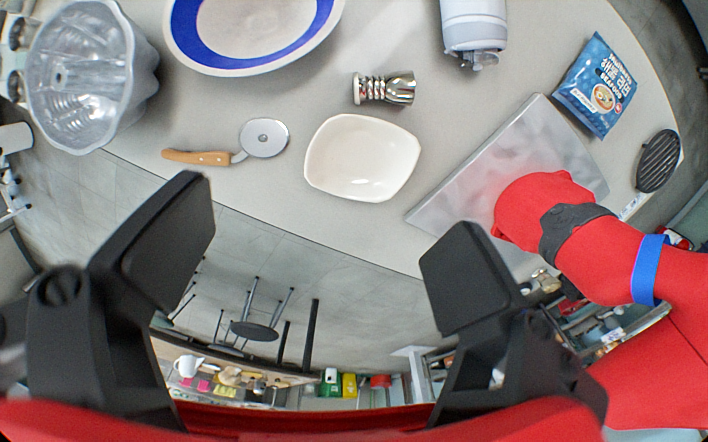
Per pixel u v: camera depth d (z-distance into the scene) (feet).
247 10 0.555
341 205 1.178
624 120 0.814
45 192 3.496
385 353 8.573
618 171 1.022
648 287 0.363
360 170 1.037
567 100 0.755
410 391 9.831
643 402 0.190
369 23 0.654
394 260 1.428
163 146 0.938
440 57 0.739
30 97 0.403
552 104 0.824
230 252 4.680
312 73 0.787
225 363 3.198
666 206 4.051
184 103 0.819
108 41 0.508
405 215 1.206
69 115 0.608
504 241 1.281
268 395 8.650
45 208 3.812
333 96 0.852
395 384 12.623
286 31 0.612
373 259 1.419
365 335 7.226
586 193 0.782
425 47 0.715
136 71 0.499
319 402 9.450
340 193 1.035
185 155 0.911
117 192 3.668
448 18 0.534
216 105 0.843
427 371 8.133
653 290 0.353
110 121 0.753
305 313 6.214
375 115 0.905
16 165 2.862
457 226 0.239
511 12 0.568
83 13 0.294
